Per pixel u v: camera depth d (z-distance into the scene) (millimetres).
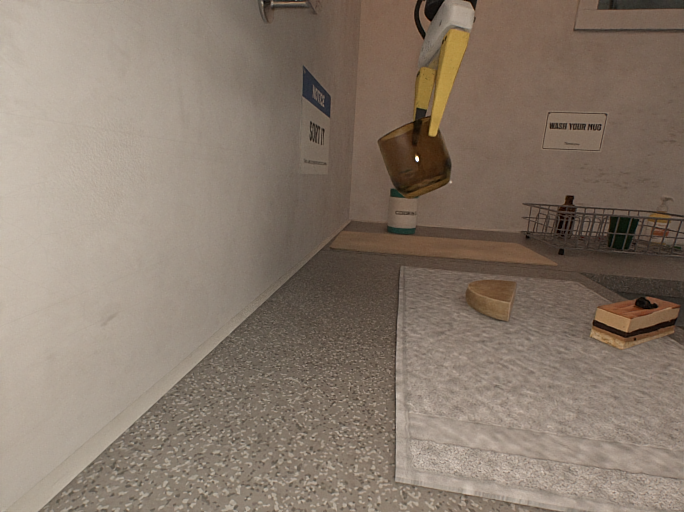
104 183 246
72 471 229
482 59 1323
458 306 554
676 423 305
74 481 224
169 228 320
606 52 1258
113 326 265
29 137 194
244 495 221
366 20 1356
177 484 226
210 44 360
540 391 341
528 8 1267
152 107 286
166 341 330
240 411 297
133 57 262
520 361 396
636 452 269
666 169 1305
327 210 1040
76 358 235
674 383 368
